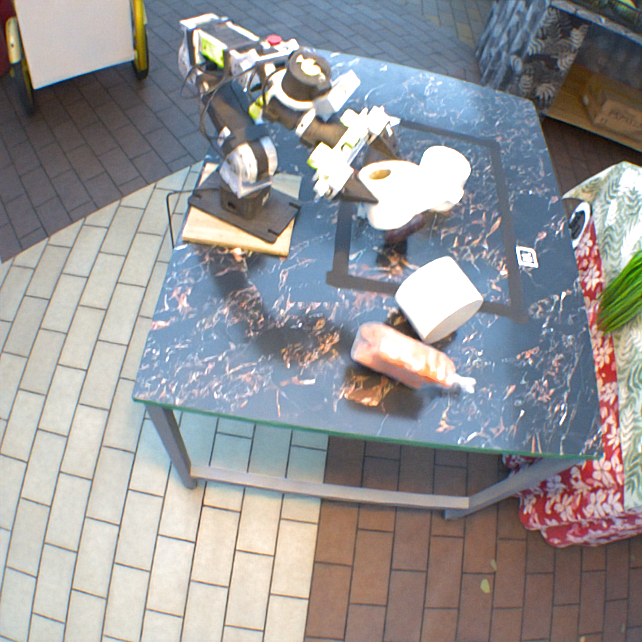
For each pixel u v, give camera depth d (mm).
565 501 1395
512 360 998
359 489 1442
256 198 993
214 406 872
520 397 960
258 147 904
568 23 2039
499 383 969
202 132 802
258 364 921
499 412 939
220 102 892
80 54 2012
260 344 940
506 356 1000
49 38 1848
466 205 1185
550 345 1029
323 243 1068
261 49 718
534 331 1039
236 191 974
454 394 945
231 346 930
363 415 902
